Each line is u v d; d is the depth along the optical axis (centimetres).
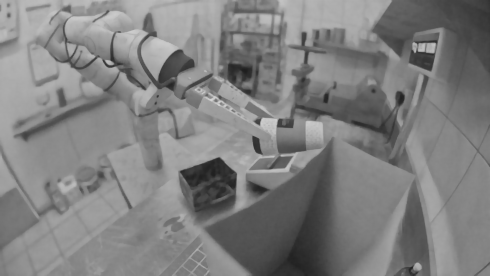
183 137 253.4
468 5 15.0
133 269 31.6
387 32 88.7
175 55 29.3
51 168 121.7
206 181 57.1
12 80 76.0
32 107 97.0
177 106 317.0
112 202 147.4
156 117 72.8
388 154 77.8
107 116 166.6
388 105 112.2
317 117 105.4
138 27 292.4
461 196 25.1
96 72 48.9
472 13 15.1
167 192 52.5
